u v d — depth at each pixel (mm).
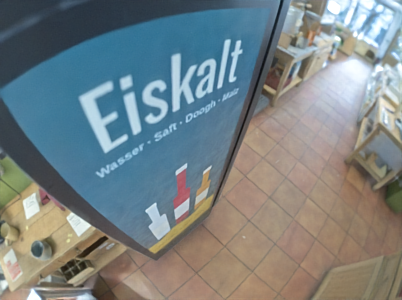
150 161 414
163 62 263
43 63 136
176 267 1372
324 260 1444
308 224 1670
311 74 3244
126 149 329
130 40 199
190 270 1368
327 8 2222
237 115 607
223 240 1544
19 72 119
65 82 171
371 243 1520
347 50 5042
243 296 1260
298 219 1698
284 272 1388
